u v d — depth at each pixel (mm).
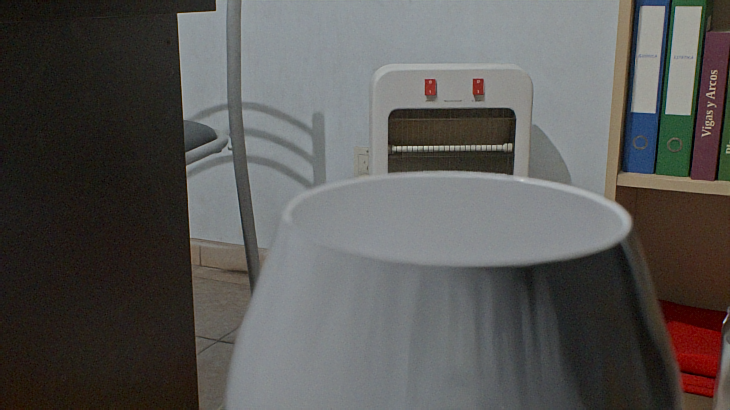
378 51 1896
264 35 2004
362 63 1919
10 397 856
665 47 1367
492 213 193
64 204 895
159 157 1032
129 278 1005
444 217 196
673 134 1387
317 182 2041
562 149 1779
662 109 1385
